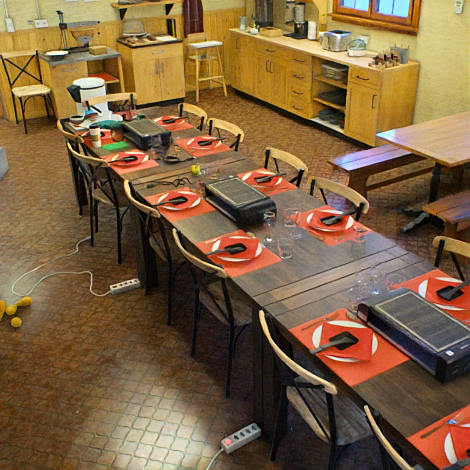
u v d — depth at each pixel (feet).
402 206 17.183
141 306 13.080
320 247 10.148
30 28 24.050
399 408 6.848
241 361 11.399
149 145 14.440
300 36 24.594
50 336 12.224
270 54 24.614
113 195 13.935
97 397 10.643
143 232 12.945
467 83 18.667
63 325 12.542
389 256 9.837
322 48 22.423
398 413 6.781
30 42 24.249
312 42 23.691
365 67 19.812
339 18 22.817
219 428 9.936
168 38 25.841
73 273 14.363
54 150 21.990
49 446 9.699
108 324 12.532
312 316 8.421
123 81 26.596
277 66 24.443
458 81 18.938
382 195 17.882
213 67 28.906
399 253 9.912
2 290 13.782
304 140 22.351
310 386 7.167
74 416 10.262
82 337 12.167
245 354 11.575
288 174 19.505
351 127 21.385
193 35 27.046
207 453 9.487
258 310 8.787
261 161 20.574
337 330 8.053
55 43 24.751
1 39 23.670
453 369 7.095
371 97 20.088
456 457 6.160
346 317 8.329
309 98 23.066
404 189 18.218
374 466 9.214
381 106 19.967
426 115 20.427
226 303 9.641
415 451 6.384
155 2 25.363
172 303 13.160
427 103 20.253
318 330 8.018
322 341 7.809
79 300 13.353
